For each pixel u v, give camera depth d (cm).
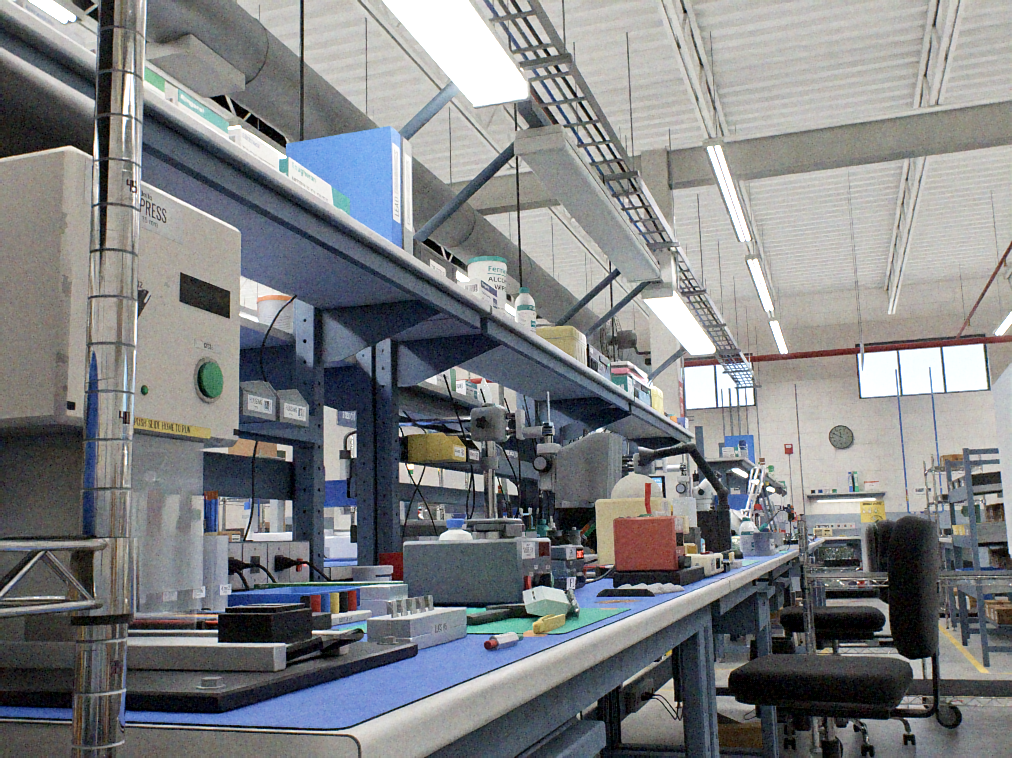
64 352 72.7
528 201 833.3
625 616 125.7
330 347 241.2
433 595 150.7
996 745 451.5
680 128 907.5
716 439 1559.1
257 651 70.6
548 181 295.3
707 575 229.8
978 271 1428.7
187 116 136.2
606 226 339.6
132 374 53.6
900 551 260.9
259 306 289.9
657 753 395.6
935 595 269.5
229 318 92.6
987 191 1098.4
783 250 1300.4
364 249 190.3
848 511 1482.9
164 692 61.9
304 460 236.7
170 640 80.7
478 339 276.3
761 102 848.4
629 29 723.2
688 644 215.1
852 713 274.3
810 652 393.4
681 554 197.8
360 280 217.4
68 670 74.2
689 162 802.1
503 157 280.0
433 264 235.7
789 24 725.8
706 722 215.8
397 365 283.2
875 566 457.0
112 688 50.4
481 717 71.0
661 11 597.1
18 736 60.7
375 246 192.7
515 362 323.4
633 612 131.7
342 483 291.7
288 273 210.2
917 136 748.3
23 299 74.1
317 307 241.1
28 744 60.4
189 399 86.0
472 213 782.1
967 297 1470.3
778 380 1541.1
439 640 97.5
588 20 712.0
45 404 72.1
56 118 86.7
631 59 765.0
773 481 1125.8
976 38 746.7
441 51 215.0
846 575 406.6
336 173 217.6
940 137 742.9
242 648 71.0
